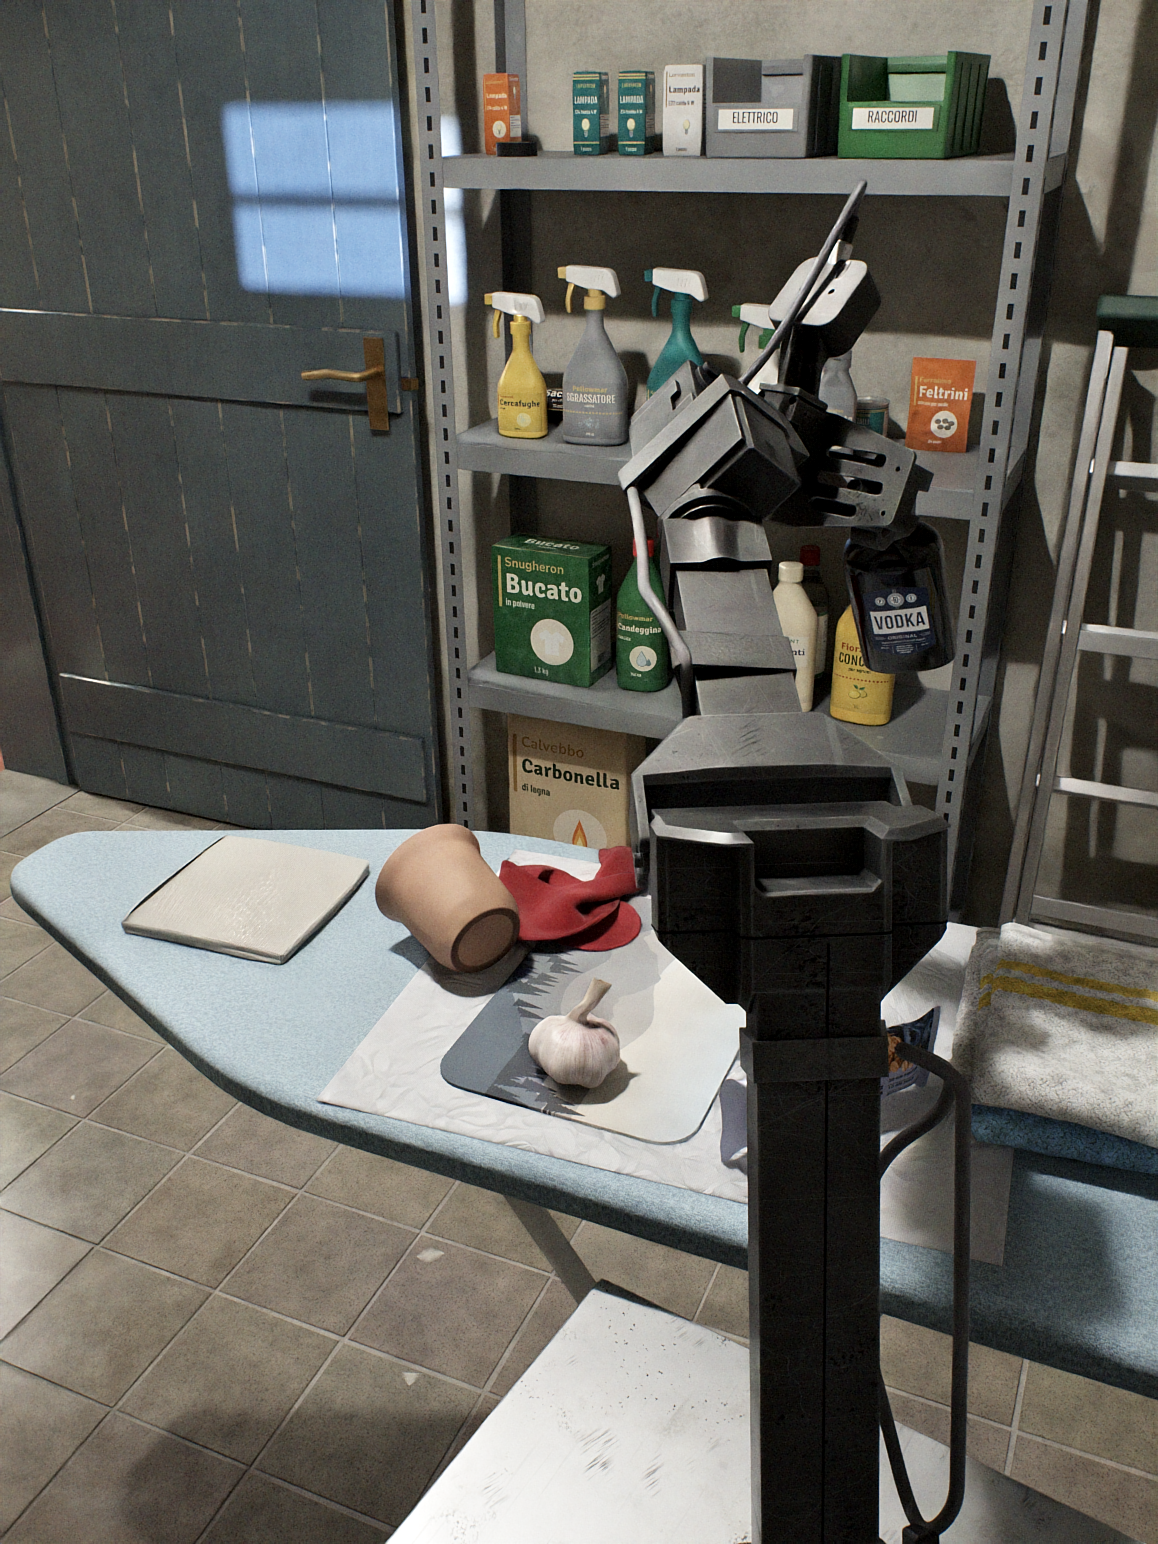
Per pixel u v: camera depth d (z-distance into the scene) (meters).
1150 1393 0.688
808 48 2.040
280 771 2.892
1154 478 1.977
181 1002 0.961
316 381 2.460
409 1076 0.884
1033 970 0.899
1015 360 1.821
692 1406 0.743
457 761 2.483
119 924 1.053
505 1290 1.849
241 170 2.364
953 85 1.734
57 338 2.656
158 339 2.561
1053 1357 0.703
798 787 0.510
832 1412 0.452
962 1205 0.467
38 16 2.400
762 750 0.512
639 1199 0.786
